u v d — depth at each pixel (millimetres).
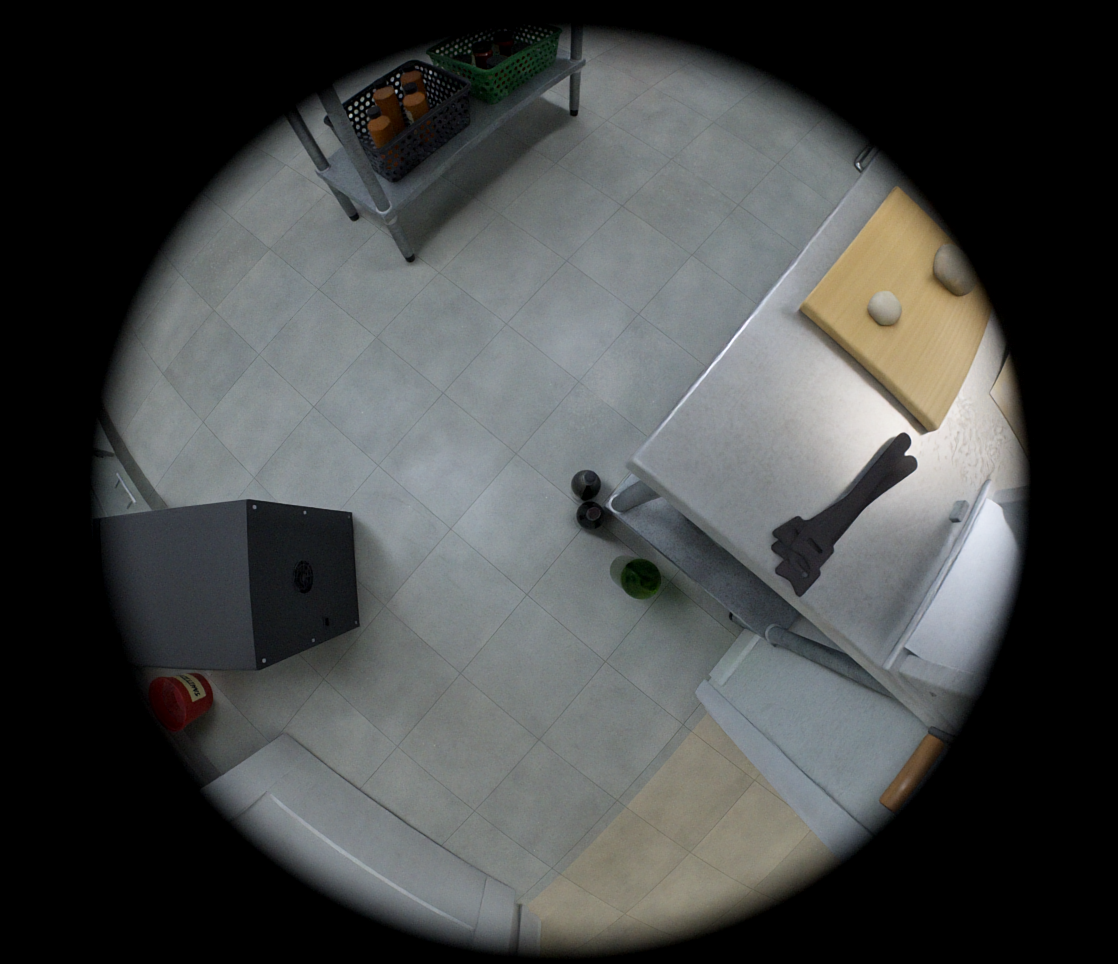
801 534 358
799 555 357
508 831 1129
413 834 1096
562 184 1365
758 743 805
